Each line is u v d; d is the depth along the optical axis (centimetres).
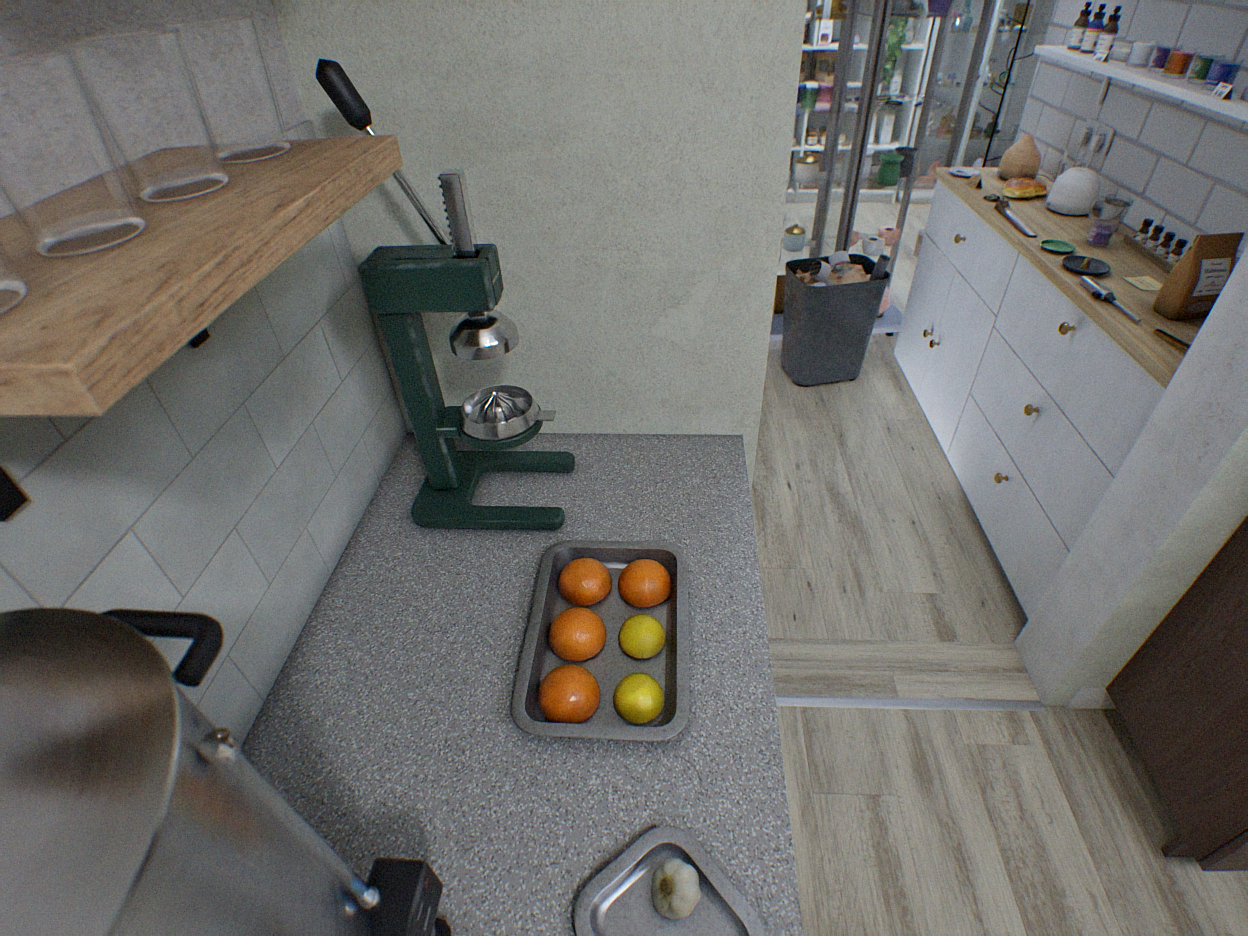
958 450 221.8
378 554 92.9
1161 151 172.5
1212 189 155.5
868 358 302.5
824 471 240.2
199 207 42.2
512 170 85.9
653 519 96.5
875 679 172.5
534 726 68.4
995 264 195.9
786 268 266.8
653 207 88.0
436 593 86.9
